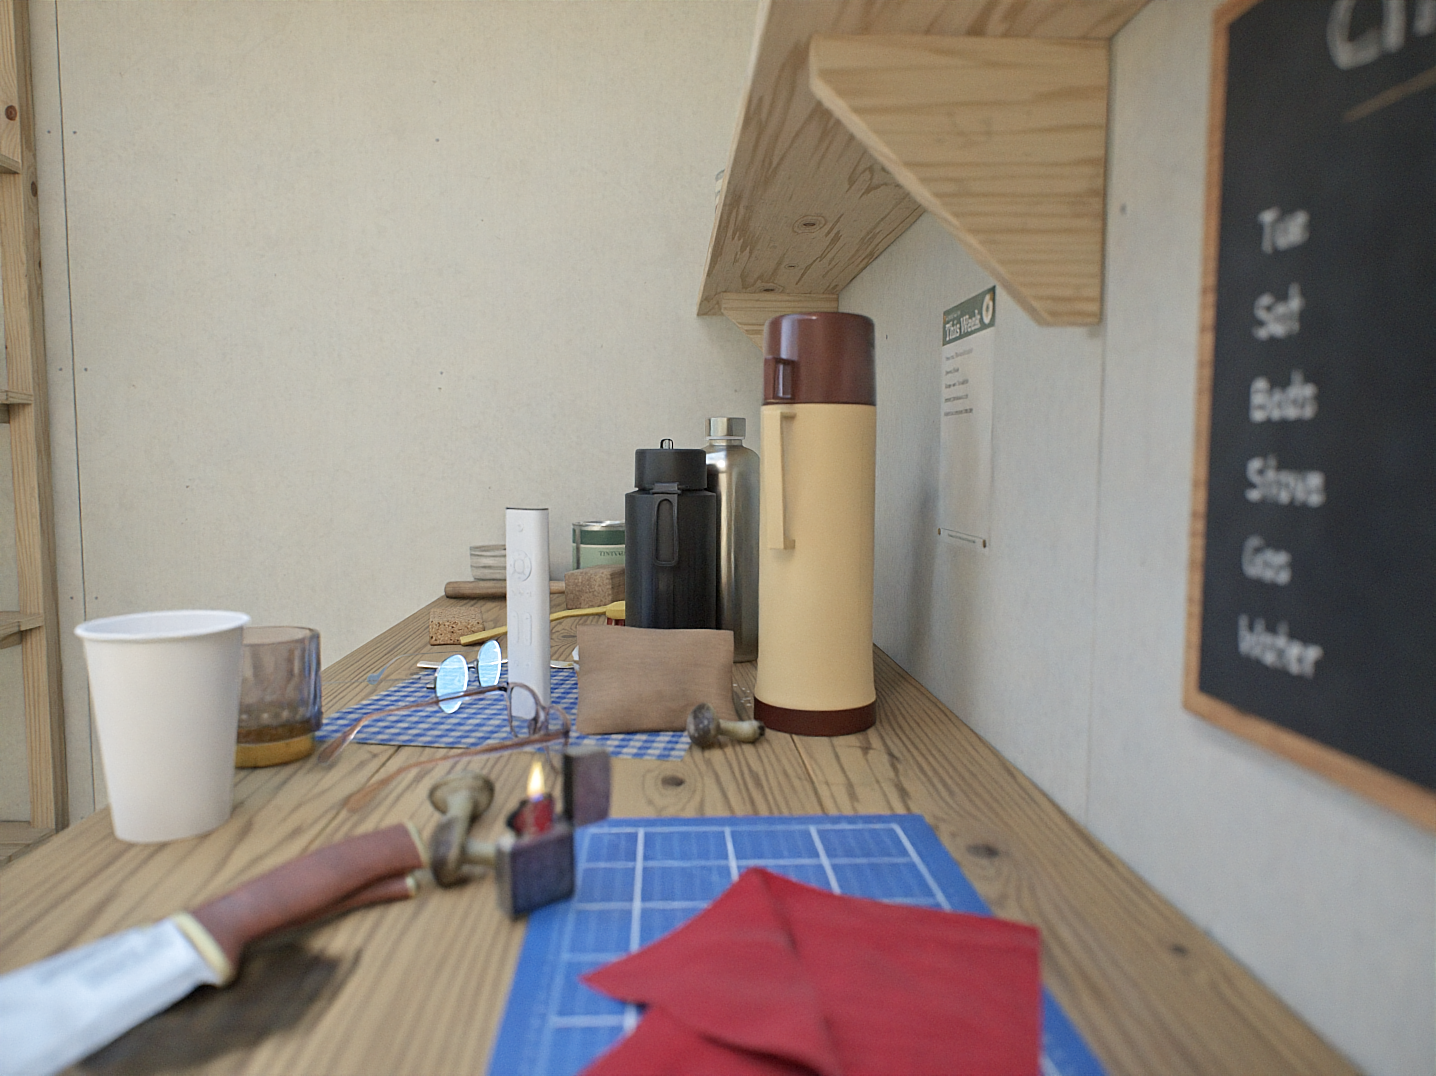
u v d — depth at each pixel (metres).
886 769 0.718
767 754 0.752
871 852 0.556
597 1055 0.366
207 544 1.700
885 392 1.171
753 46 0.623
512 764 0.725
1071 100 0.578
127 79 1.631
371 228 1.671
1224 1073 0.364
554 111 1.670
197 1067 0.363
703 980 0.399
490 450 1.711
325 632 1.722
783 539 0.781
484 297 1.689
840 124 0.727
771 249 1.163
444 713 0.860
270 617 1.715
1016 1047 0.370
